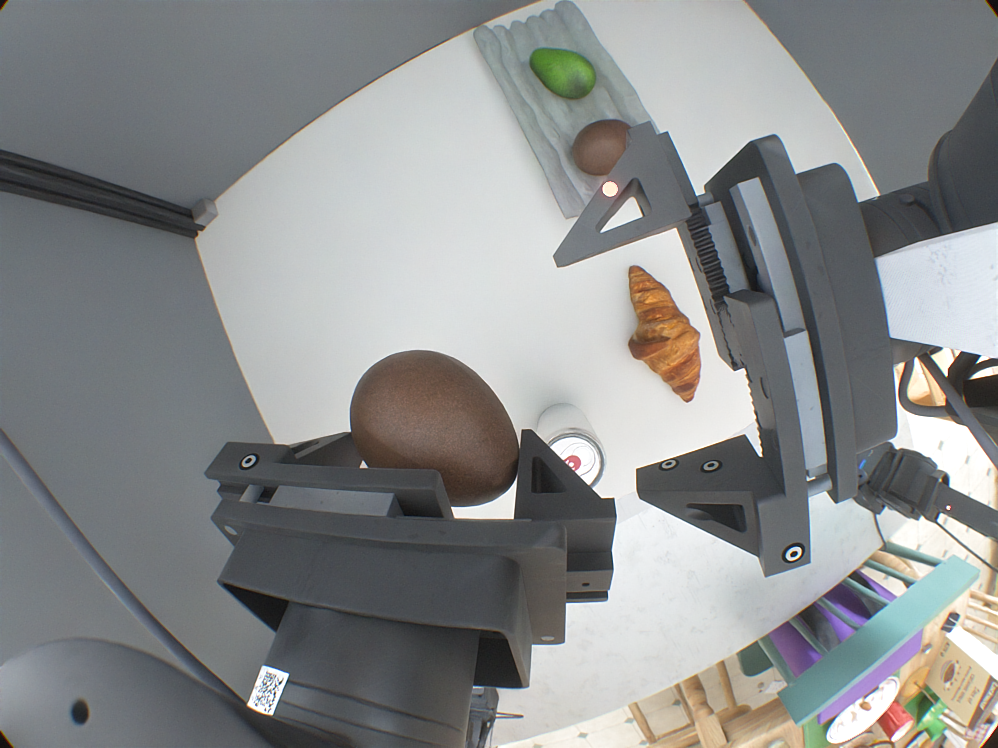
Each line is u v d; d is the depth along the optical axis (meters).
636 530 0.570
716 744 0.597
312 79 0.388
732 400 0.426
